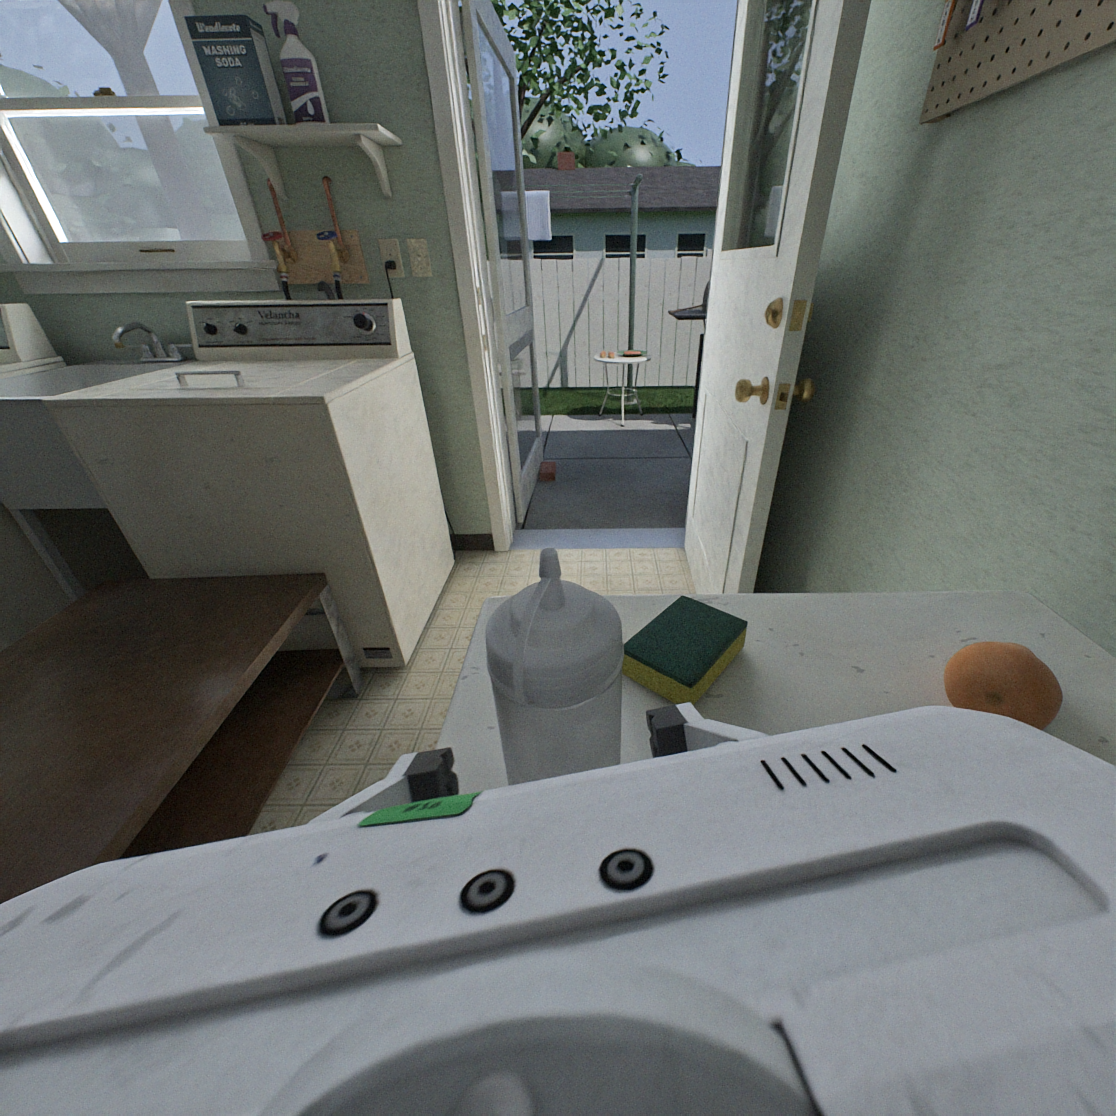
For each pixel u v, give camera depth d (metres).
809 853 0.068
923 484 0.796
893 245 0.868
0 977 0.068
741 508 1.281
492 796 0.096
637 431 3.882
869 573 0.956
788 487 1.354
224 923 0.072
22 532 1.594
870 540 0.951
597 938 0.063
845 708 0.382
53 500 1.484
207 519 1.302
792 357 0.998
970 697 0.345
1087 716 0.372
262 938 0.068
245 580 1.300
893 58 0.862
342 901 0.072
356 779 1.272
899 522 0.860
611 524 2.500
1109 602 0.509
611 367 5.036
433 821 0.090
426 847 0.083
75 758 0.831
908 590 0.837
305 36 1.383
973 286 0.686
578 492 2.857
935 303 0.763
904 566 0.847
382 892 0.074
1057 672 0.412
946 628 0.463
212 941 0.069
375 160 1.469
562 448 3.545
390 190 1.565
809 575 1.226
